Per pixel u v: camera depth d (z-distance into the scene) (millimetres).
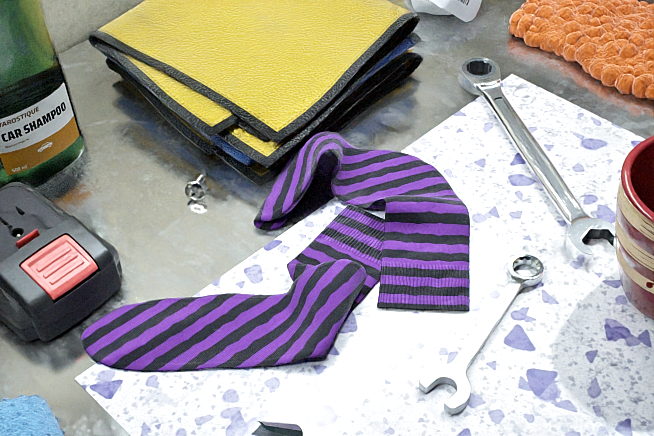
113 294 598
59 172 685
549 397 526
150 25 726
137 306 587
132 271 612
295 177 644
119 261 601
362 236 619
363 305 580
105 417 533
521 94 721
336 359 552
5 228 593
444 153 677
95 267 574
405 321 570
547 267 595
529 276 581
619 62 718
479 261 601
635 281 540
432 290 583
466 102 719
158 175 677
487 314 563
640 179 555
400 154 675
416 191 646
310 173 627
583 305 571
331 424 521
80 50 796
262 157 646
